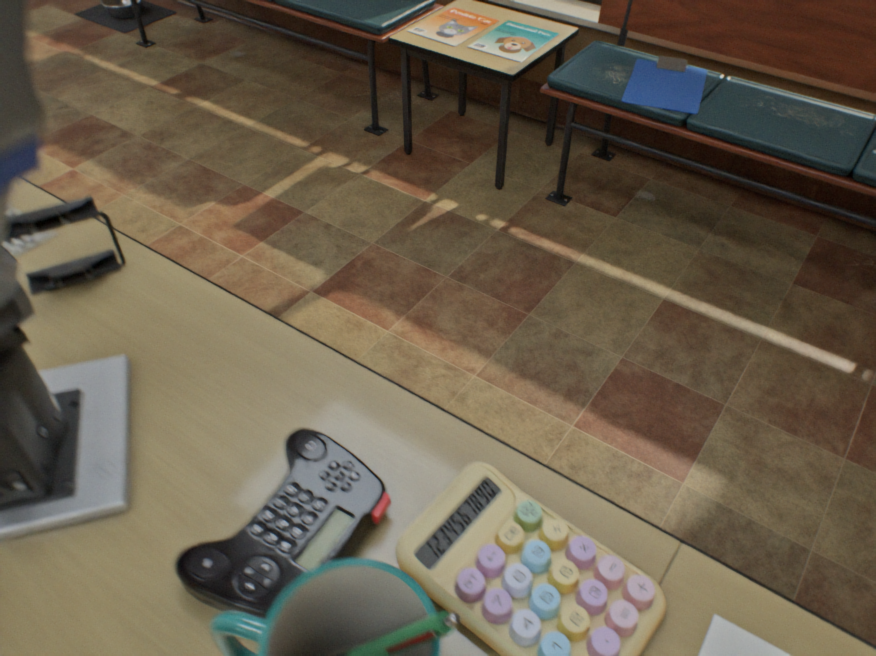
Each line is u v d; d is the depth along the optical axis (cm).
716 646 41.4
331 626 38.4
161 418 53.1
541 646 39.2
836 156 195.9
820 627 42.3
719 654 41.1
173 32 362.8
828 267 233.6
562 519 45.7
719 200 260.3
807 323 214.9
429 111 306.1
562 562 42.6
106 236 68.6
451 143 287.5
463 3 271.0
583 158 280.0
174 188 263.9
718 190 264.8
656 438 184.5
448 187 265.3
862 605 153.4
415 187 265.2
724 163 266.6
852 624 150.5
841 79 214.6
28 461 44.3
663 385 197.2
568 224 249.5
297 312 217.2
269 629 32.5
